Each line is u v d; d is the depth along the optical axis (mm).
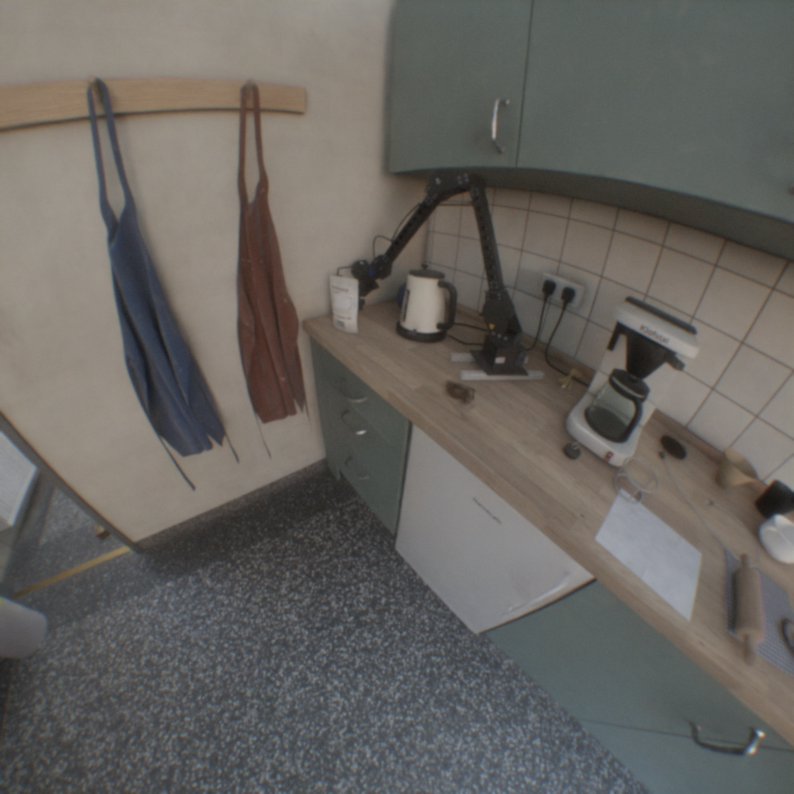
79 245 409
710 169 189
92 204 382
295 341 899
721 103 133
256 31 341
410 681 725
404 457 809
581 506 416
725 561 263
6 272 300
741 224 222
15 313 353
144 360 662
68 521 970
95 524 978
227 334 866
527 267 844
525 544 493
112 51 211
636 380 458
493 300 661
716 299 389
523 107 366
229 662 701
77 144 283
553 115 334
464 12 299
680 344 311
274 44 387
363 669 760
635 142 256
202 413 865
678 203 286
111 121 279
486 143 480
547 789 354
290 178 694
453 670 755
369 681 722
